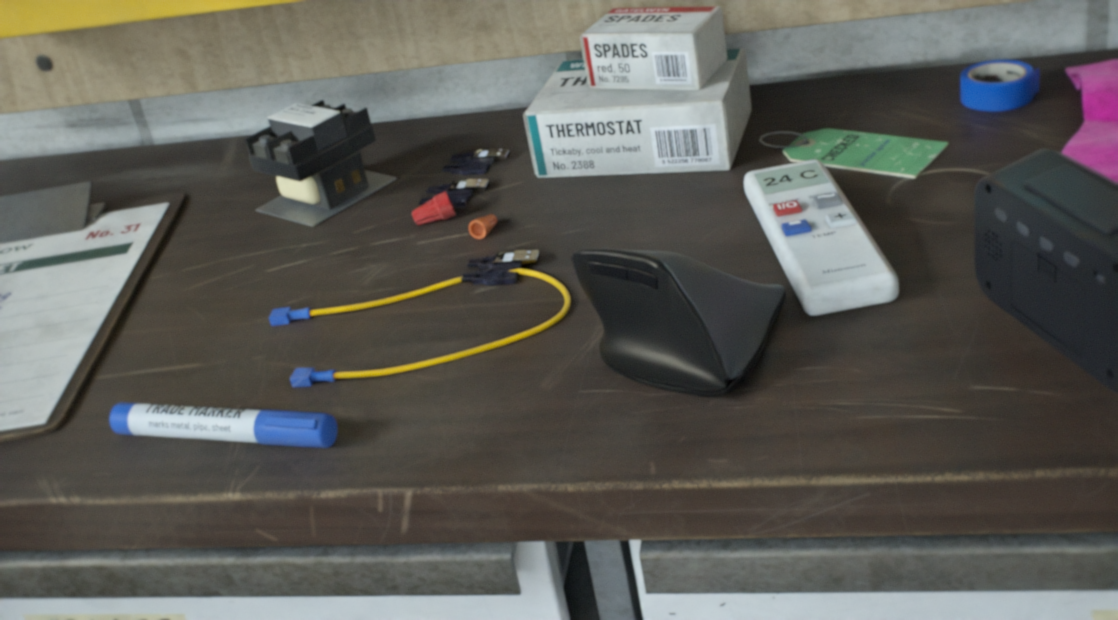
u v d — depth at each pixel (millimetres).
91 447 690
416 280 794
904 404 599
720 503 579
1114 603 609
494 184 901
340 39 992
